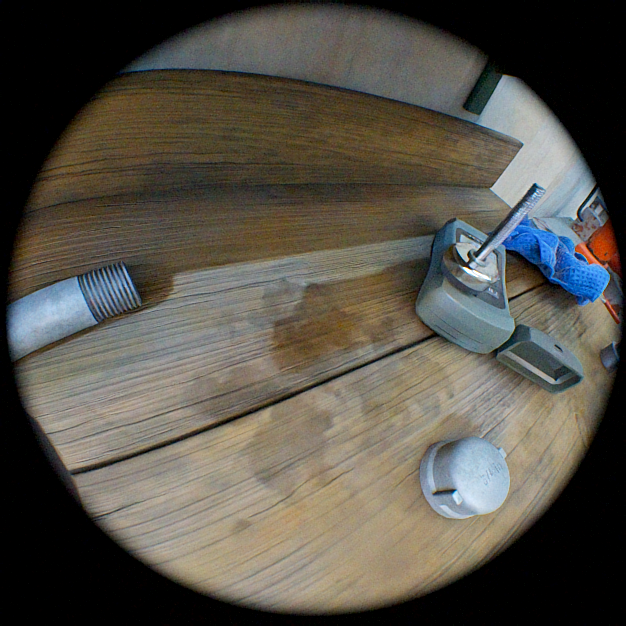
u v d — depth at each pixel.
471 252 0.176
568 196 0.763
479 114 0.310
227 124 0.190
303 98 0.198
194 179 0.214
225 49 0.168
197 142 0.191
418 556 0.109
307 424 0.134
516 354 0.198
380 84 0.273
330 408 0.142
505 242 0.289
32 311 0.103
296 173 0.255
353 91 0.218
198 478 0.108
